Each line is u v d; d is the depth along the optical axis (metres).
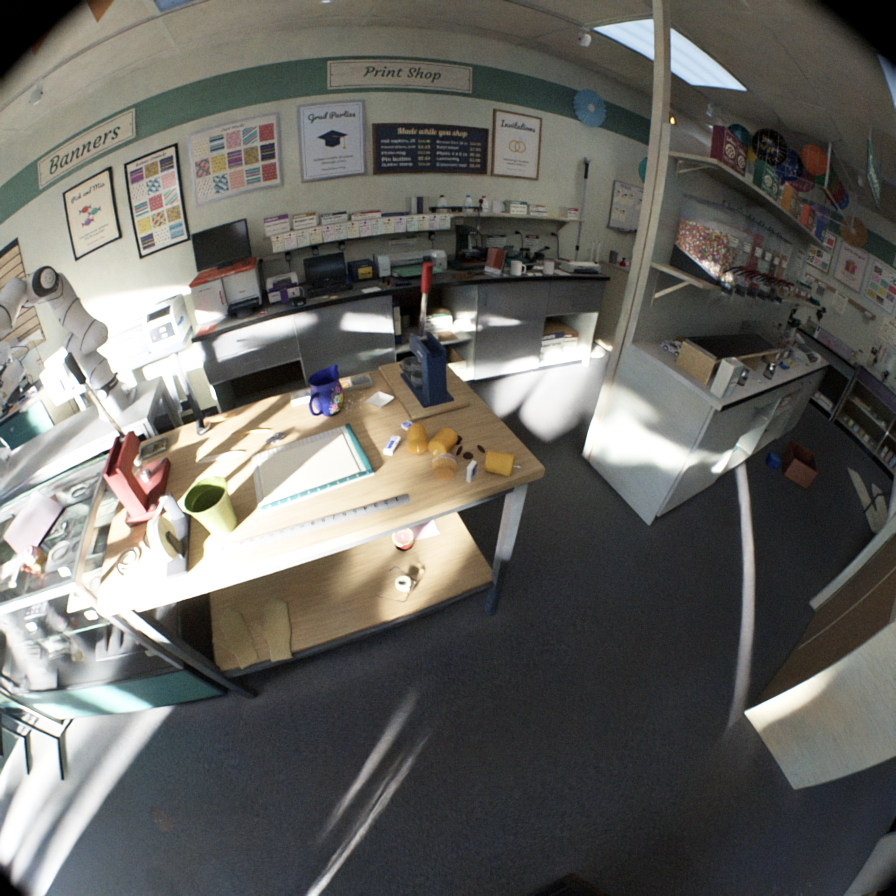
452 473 0.871
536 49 1.499
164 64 0.700
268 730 1.132
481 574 1.365
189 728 1.061
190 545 0.727
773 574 1.624
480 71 1.606
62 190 0.890
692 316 1.744
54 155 0.647
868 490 2.126
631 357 1.707
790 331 2.001
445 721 1.226
